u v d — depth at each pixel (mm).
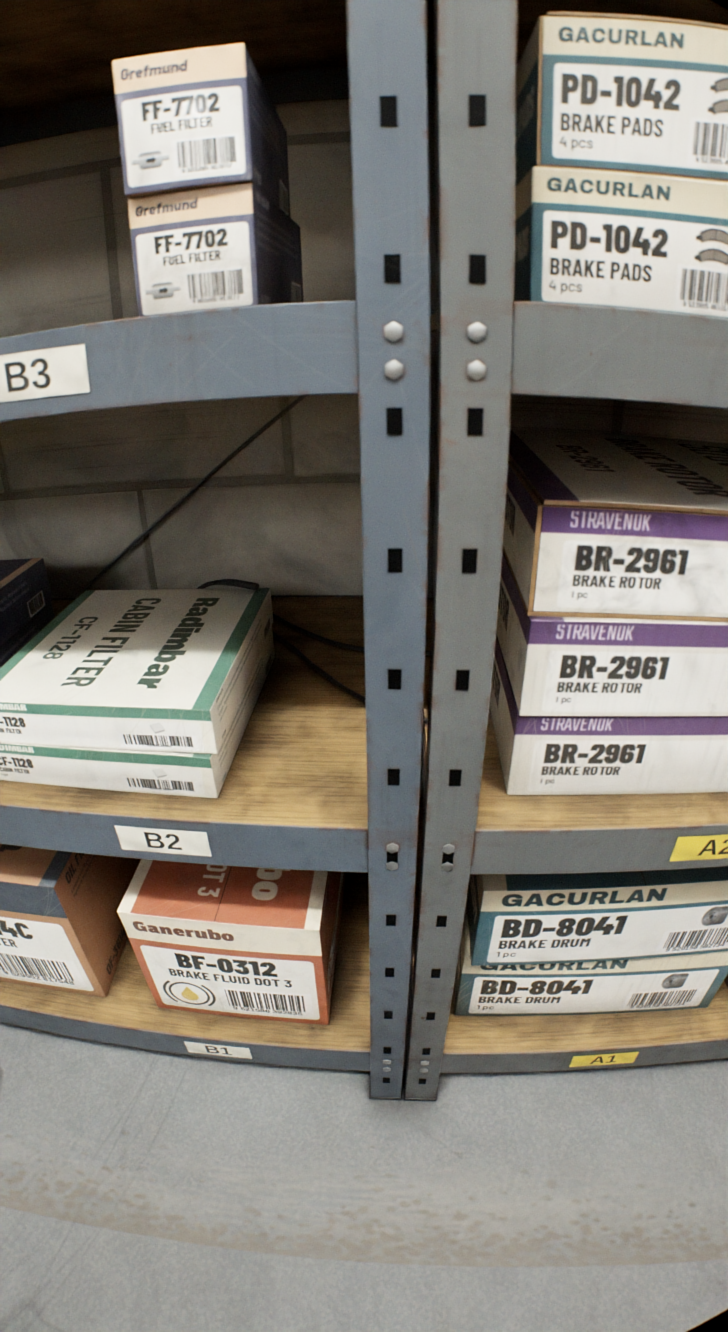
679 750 442
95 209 630
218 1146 612
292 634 736
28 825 479
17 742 481
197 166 271
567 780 465
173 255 298
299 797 482
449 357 292
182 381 309
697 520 362
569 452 519
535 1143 600
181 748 468
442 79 229
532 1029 621
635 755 448
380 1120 639
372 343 292
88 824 470
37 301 685
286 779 502
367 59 227
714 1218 505
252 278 303
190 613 602
